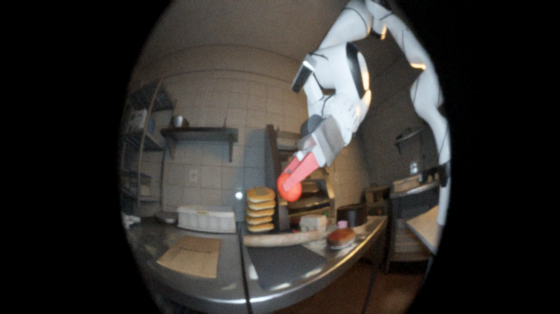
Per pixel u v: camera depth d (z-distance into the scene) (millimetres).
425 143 613
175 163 704
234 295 155
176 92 751
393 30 123
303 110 1346
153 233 201
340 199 1364
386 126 1384
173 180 674
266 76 1225
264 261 307
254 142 1046
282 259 320
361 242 315
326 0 620
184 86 801
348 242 315
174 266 140
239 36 1031
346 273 1161
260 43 1194
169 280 89
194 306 93
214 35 883
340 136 194
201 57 916
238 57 1121
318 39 1138
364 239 326
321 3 672
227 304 131
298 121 1285
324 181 871
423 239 77
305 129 211
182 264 170
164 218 369
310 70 183
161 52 516
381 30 180
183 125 656
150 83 309
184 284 114
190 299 95
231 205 877
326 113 226
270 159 832
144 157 494
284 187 180
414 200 800
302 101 1368
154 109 560
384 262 917
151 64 470
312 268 253
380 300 424
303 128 219
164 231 285
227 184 893
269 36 1116
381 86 1361
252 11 768
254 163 1016
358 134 1833
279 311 770
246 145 1012
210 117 906
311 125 201
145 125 305
